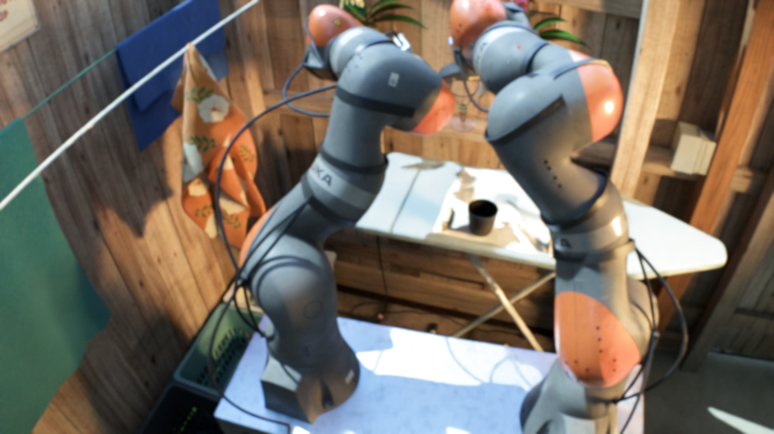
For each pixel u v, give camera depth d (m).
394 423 1.217
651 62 1.371
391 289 2.483
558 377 1.068
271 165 2.156
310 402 1.197
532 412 1.154
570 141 0.780
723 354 2.158
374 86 0.905
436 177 1.723
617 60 1.525
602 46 1.514
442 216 1.582
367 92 0.908
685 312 2.017
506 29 0.933
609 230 0.823
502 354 1.353
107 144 1.370
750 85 1.291
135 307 1.613
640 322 0.880
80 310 1.194
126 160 1.464
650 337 0.898
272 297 0.997
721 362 2.127
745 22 1.237
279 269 0.997
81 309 1.196
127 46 1.198
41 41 1.055
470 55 1.135
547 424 1.111
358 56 0.922
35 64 1.060
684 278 1.802
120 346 1.558
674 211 1.790
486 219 1.448
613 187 0.841
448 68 1.290
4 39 0.944
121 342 1.561
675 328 2.134
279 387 1.137
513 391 1.269
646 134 1.517
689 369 2.096
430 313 2.430
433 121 0.976
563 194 0.808
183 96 1.216
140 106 1.290
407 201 1.638
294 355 1.124
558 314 0.909
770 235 1.563
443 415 1.229
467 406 1.245
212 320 2.016
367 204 1.009
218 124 1.194
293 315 1.006
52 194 1.202
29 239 1.005
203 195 1.331
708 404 1.975
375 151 0.968
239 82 1.864
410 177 1.726
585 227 0.822
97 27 1.224
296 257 1.011
